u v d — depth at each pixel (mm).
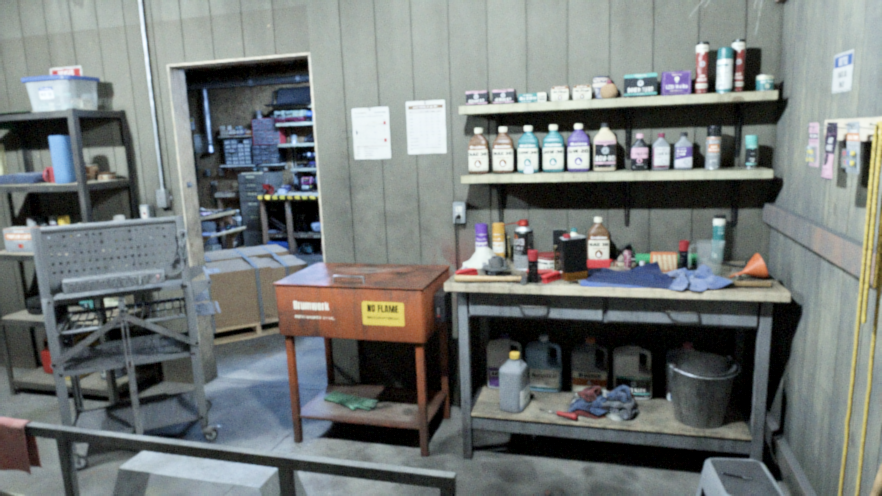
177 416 3229
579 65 3008
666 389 2979
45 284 2793
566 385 3180
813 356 2275
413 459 2975
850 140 1665
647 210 3052
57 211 4070
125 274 2882
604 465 2854
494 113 2987
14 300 4332
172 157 3745
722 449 2625
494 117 3169
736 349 2971
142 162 3811
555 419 2806
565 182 3134
